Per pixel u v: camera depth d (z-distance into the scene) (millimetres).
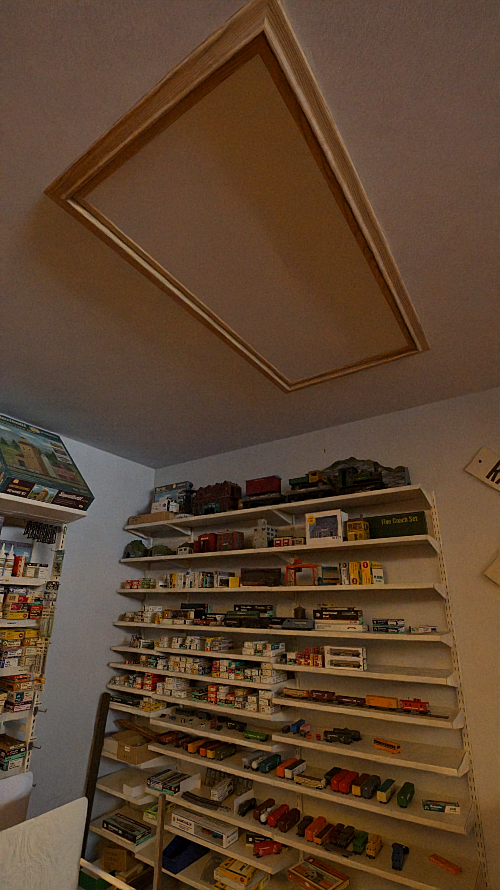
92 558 2659
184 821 1955
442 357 1778
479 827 1529
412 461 2144
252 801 1917
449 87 829
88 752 2361
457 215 1119
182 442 2745
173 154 968
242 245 1224
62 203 1077
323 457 2457
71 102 861
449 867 1438
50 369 1890
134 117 880
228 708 2010
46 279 1357
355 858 1530
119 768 2503
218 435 2628
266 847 1751
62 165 993
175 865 1847
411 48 768
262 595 2396
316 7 713
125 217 1132
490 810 1529
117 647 2567
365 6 710
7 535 2237
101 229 1146
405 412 2251
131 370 1898
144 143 939
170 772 2228
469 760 1607
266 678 1969
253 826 1761
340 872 1659
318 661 1851
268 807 1861
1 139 930
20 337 1658
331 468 2271
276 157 974
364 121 897
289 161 983
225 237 1196
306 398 2148
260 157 974
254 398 2152
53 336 1653
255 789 2061
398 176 1017
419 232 1175
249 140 937
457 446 2038
